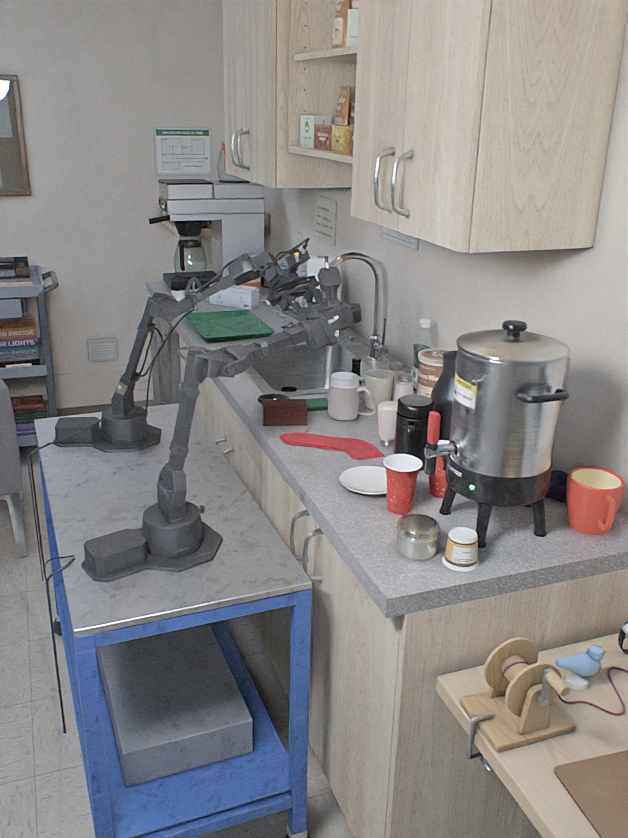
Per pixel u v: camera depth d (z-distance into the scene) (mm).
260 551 1738
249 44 2768
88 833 1973
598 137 1595
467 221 1564
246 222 3512
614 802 1178
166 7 3876
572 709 1365
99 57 3854
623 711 1357
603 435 1720
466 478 1510
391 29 1757
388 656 1492
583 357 1755
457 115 1537
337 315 1734
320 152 2404
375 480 1786
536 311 1900
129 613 1518
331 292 1820
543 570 1471
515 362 1389
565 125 1560
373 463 1882
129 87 3946
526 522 1629
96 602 1549
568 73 1523
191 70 4016
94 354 4355
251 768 1895
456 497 1727
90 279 4211
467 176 1529
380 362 2618
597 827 1136
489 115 1498
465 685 1416
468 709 1344
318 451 1941
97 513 1882
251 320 3079
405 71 1717
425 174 1682
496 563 1480
